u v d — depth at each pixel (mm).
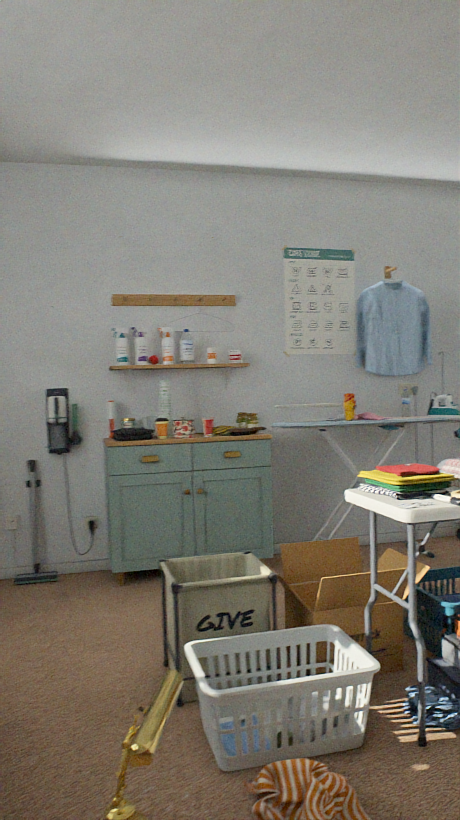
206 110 3044
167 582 2369
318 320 4109
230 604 2147
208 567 2438
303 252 4069
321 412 4135
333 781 1480
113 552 3410
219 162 3751
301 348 4086
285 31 2375
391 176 4078
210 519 3546
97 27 2304
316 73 2708
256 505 3610
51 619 2968
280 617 2913
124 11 2211
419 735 1802
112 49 2462
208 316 3930
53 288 3694
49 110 2975
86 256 3735
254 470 3594
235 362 3890
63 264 3704
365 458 4224
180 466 3488
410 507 1763
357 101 2988
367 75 2734
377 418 3704
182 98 2909
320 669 2224
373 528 2066
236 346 3980
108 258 3767
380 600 2263
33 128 3168
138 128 3225
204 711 1859
